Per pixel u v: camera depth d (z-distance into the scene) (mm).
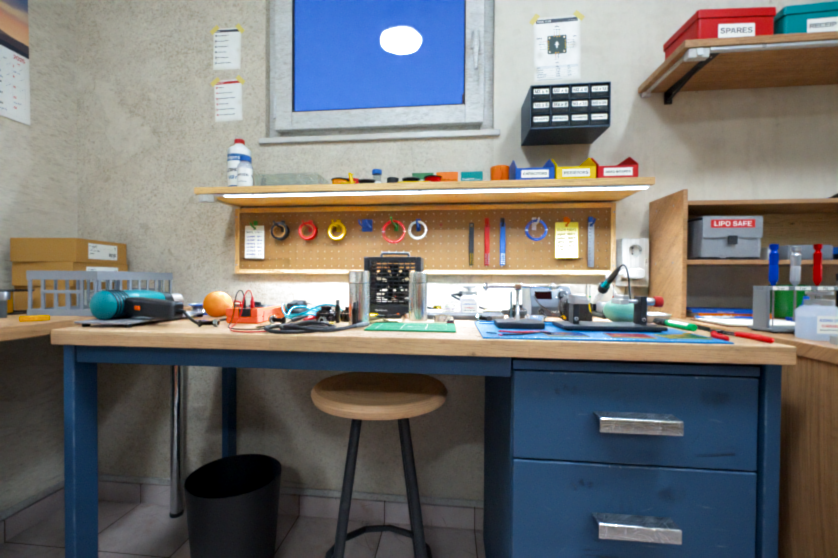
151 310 816
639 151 1240
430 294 1322
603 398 671
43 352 1352
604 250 1233
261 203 1327
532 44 1273
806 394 651
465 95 1305
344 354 720
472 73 1300
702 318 994
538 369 683
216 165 1405
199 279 1418
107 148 1453
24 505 1284
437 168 1314
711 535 654
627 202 1246
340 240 1331
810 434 644
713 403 651
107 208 1457
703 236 1045
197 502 977
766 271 1202
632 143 1242
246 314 870
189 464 1432
